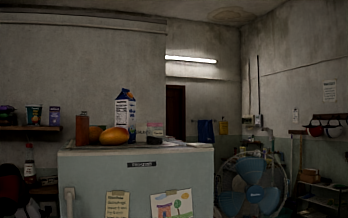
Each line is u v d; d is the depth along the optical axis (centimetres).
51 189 113.4
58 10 135.2
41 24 132.2
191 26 452.8
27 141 127.6
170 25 438.7
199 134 439.7
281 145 379.2
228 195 132.4
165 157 87.6
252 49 450.8
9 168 79.0
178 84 439.1
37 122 116.0
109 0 368.2
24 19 128.7
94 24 142.9
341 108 280.6
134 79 150.1
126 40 149.3
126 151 83.2
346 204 257.3
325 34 300.7
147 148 93.0
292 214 347.5
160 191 86.4
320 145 309.4
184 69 444.2
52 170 131.5
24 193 84.9
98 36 143.6
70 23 136.7
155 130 104.3
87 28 141.5
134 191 83.2
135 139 112.5
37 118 115.9
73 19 138.7
